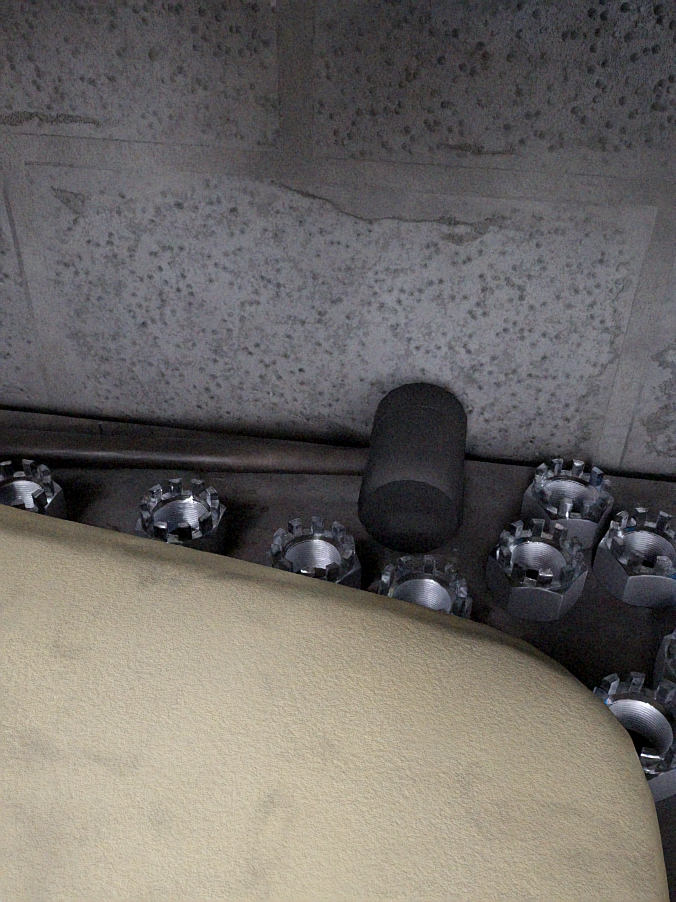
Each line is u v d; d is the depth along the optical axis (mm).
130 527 501
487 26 435
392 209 501
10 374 619
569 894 249
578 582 444
